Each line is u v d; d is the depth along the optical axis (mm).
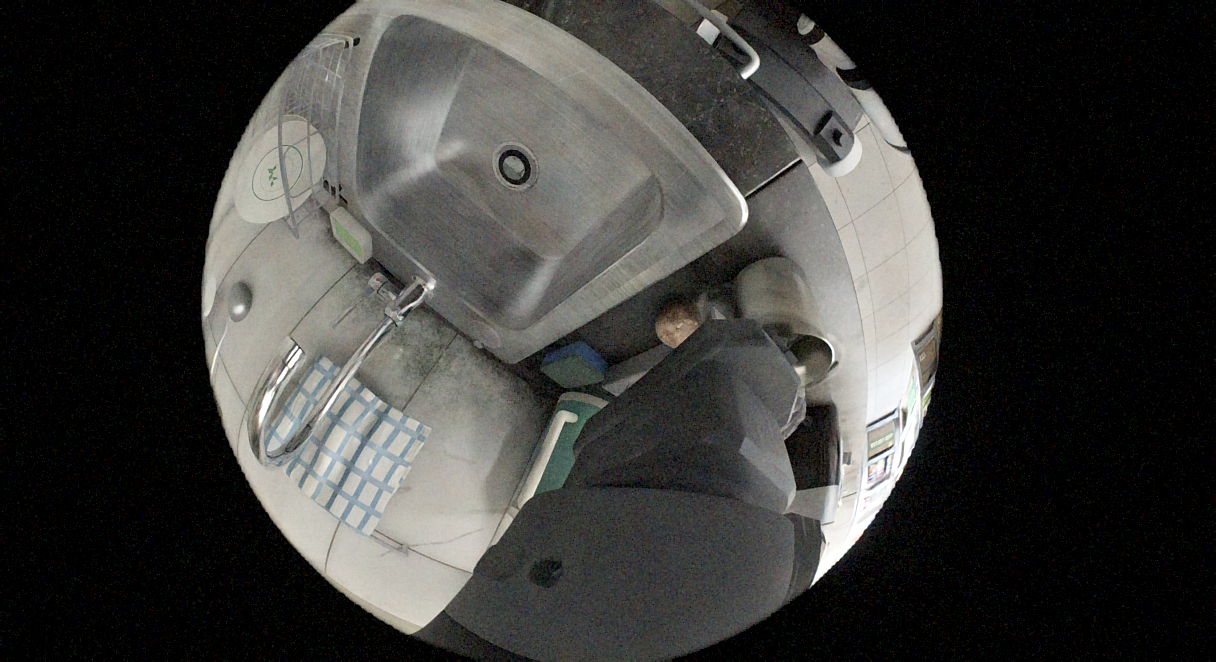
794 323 126
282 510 120
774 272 162
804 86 335
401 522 274
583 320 308
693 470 56
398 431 309
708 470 54
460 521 330
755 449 50
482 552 317
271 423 181
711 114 126
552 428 348
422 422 377
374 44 126
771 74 367
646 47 109
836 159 412
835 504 149
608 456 88
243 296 193
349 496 219
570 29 112
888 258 571
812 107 364
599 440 109
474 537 327
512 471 425
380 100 210
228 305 158
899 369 781
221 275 165
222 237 163
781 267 162
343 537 191
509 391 494
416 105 273
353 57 139
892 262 562
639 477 58
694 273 215
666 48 106
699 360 87
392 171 347
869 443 1077
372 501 237
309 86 164
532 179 388
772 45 307
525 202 426
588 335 333
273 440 171
